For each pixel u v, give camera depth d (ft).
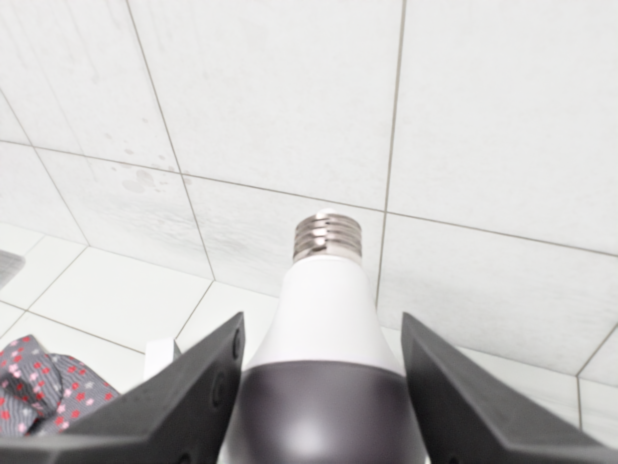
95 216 1.745
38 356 1.490
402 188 1.092
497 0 0.740
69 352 1.532
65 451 0.166
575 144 0.857
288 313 0.431
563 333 1.230
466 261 1.179
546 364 1.350
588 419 1.229
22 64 1.290
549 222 1.001
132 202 1.578
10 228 2.060
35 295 1.739
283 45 0.945
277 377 0.358
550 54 0.766
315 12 0.870
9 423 1.259
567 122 0.835
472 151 0.952
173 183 1.415
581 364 1.291
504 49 0.789
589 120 0.816
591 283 1.074
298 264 0.486
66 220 1.860
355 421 0.328
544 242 1.044
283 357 0.374
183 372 0.296
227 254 1.581
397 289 1.366
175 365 0.305
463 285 1.247
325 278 0.447
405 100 0.929
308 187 1.208
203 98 1.128
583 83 0.777
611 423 1.215
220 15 0.950
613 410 1.241
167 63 1.092
